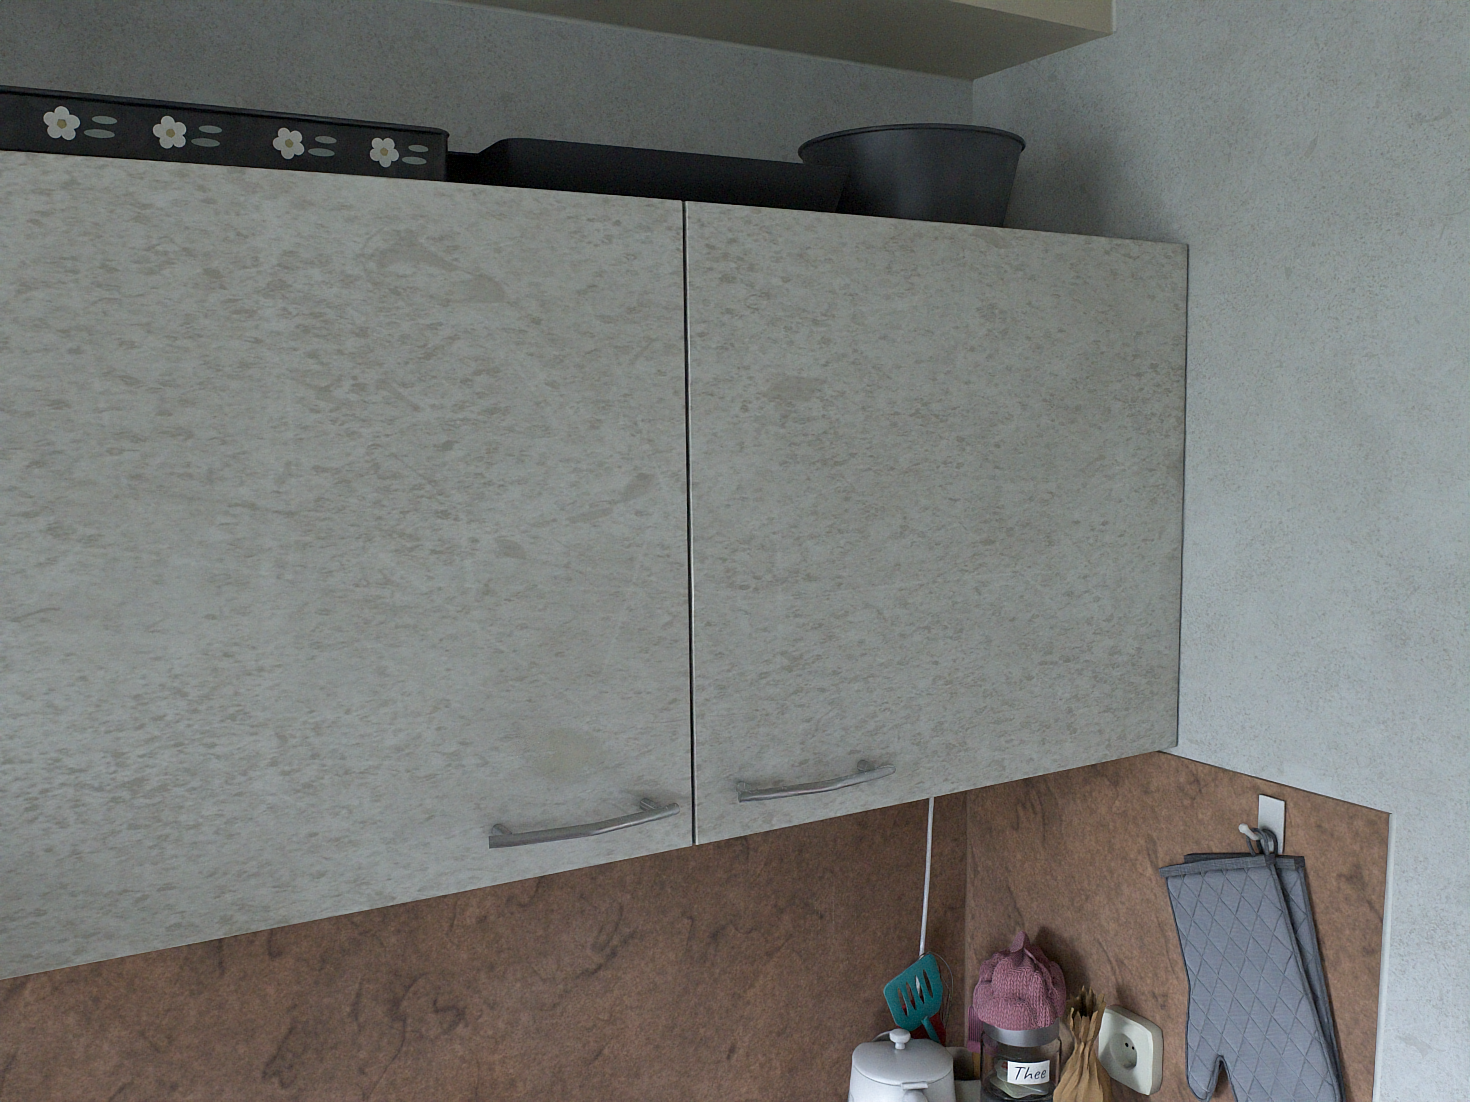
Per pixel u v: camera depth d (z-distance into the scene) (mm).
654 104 1405
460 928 1366
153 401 861
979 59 1526
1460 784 1135
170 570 875
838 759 1175
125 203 841
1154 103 1380
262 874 923
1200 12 1320
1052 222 1522
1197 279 1348
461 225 957
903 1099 1437
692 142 1432
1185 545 1385
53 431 831
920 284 1177
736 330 1084
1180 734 1406
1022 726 1288
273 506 906
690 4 1310
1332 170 1205
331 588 932
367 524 941
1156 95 1377
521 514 1001
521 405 993
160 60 1153
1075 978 1561
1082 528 1307
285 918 934
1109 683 1346
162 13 1150
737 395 1090
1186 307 1363
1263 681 1310
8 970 843
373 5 1244
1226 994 1327
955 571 1227
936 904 1702
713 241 1066
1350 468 1210
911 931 1684
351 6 1234
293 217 896
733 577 1103
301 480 915
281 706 921
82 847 861
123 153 863
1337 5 1187
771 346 1103
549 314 999
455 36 1288
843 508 1155
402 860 976
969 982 1734
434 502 965
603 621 1044
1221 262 1320
